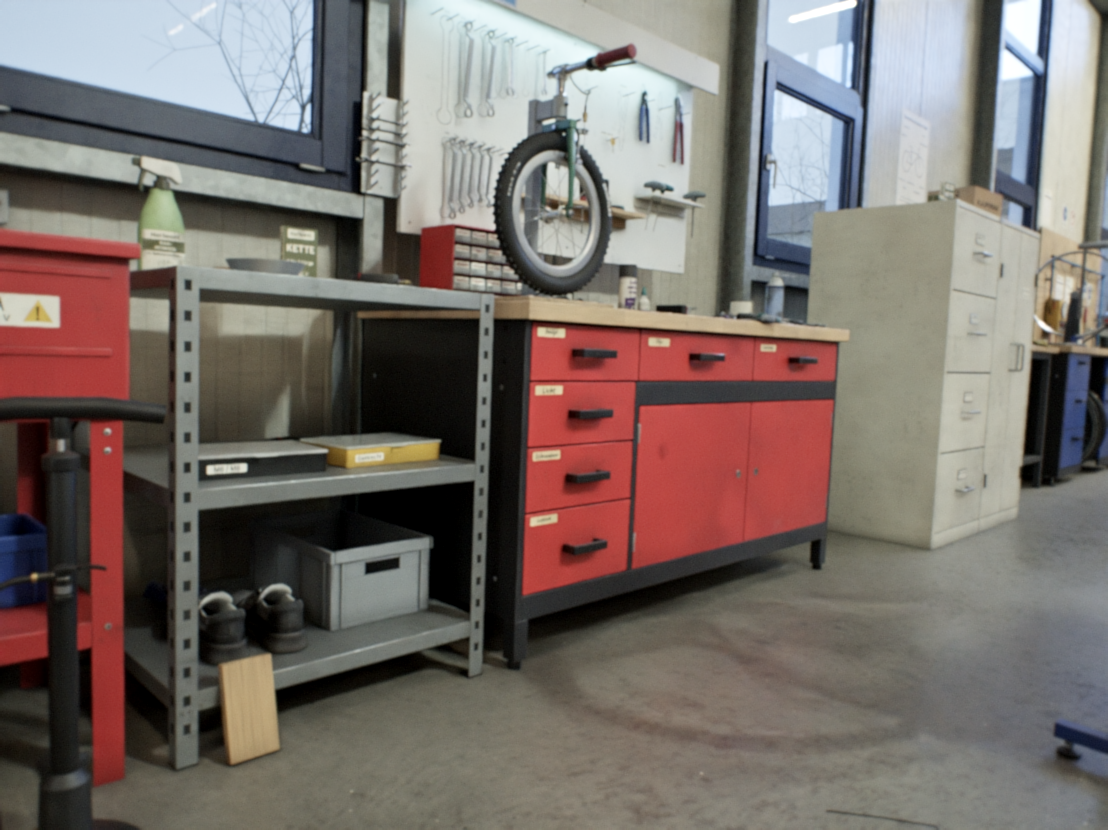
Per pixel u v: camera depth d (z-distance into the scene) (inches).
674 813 52.34
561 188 108.77
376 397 88.88
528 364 72.29
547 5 98.21
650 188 118.39
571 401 76.46
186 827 48.68
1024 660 81.84
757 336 101.63
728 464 95.60
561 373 75.24
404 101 90.96
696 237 141.34
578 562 78.99
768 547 103.50
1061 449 201.09
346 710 65.11
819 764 59.37
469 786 54.62
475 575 71.88
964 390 133.08
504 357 73.84
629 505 83.79
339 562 67.72
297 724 62.39
